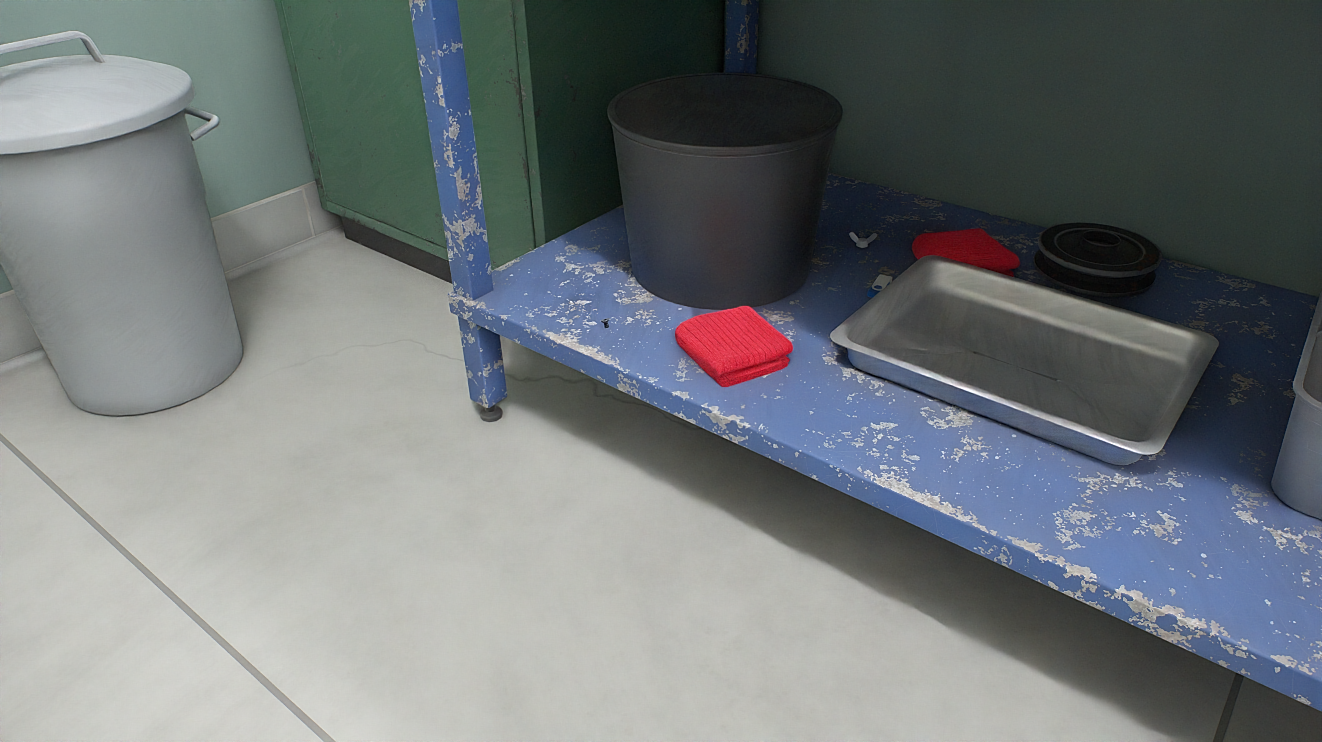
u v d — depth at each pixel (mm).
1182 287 1174
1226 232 1210
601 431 1273
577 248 1296
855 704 902
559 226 1386
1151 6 1151
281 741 879
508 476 1197
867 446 918
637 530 1110
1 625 1004
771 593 1023
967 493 857
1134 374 1012
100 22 1375
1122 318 1050
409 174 1517
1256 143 1145
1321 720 879
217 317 1351
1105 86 1224
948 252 1181
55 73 1159
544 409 1318
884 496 872
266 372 1410
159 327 1269
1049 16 1230
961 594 1017
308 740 880
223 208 1622
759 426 948
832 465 897
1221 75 1137
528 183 1340
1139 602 749
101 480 1204
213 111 1551
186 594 1037
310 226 1768
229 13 1518
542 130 1291
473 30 1270
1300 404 788
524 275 1232
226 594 1036
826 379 1016
